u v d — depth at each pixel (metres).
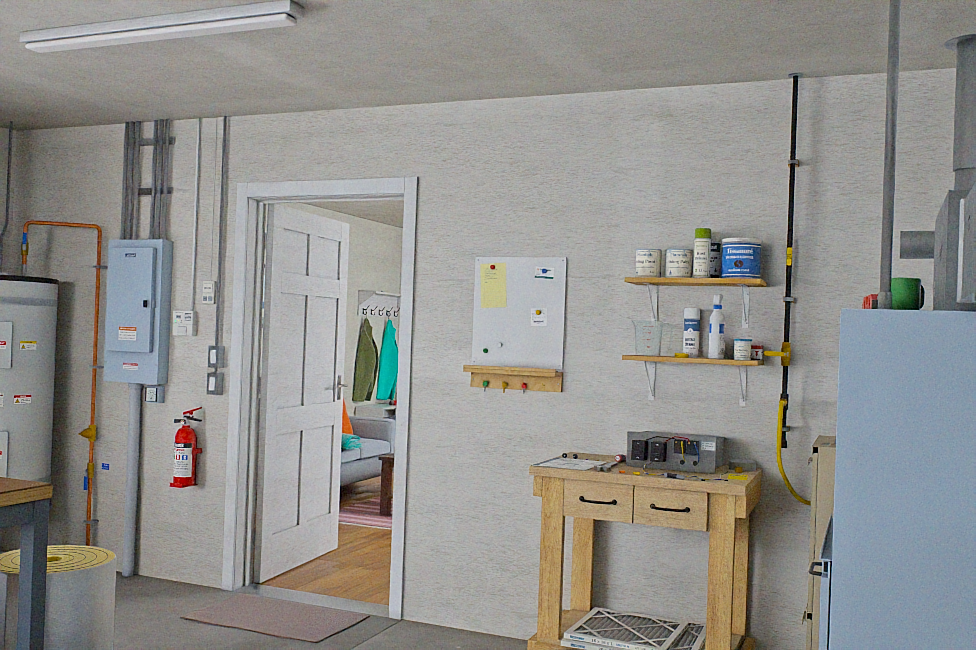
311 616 4.431
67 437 5.289
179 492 4.981
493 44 3.517
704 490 3.399
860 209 3.720
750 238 3.709
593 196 4.141
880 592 1.995
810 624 3.255
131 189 5.102
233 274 4.873
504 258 4.284
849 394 2.025
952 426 1.948
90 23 3.436
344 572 5.277
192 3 3.187
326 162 4.670
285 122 4.767
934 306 2.336
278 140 4.782
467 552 4.340
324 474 5.654
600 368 4.114
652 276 3.888
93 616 2.877
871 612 2.001
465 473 4.351
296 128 4.741
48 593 2.784
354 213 8.815
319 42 3.571
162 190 5.039
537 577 4.208
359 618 4.428
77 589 2.830
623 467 3.710
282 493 5.184
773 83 3.856
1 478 2.706
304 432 5.372
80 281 5.273
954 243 1.976
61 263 5.330
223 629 4.214
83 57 3.894
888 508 1.992
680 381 3.980
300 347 5.322
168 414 5.019
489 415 4.311
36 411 4.938
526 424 4.241
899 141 3.671
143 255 4.957
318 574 5.214
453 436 4.378
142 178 5.116
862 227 3.716
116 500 5.144
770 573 3.826
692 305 3.966
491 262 4.308
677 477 3.453
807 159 3.800
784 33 3.273
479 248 4.345
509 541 4.262
